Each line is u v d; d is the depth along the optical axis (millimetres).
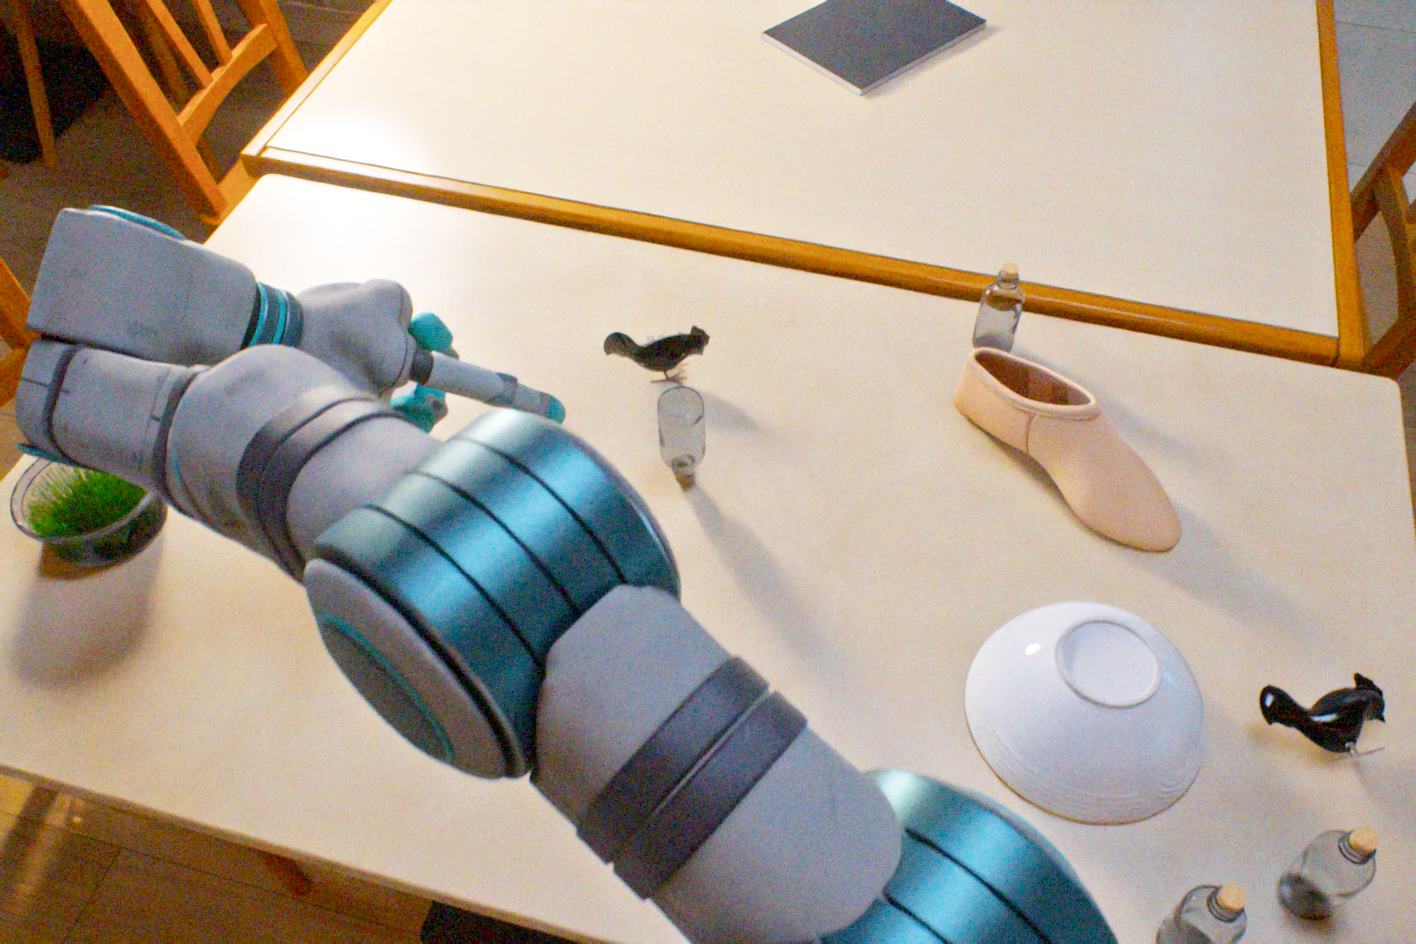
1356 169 2564
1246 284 1198
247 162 1339
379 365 764
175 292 691
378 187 1314
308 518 412
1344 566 995
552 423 398
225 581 984
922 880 346
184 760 883
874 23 1489
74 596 974
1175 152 1337
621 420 1098
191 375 498
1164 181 1304
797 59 1454
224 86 1751
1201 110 1389
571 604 369
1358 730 861
